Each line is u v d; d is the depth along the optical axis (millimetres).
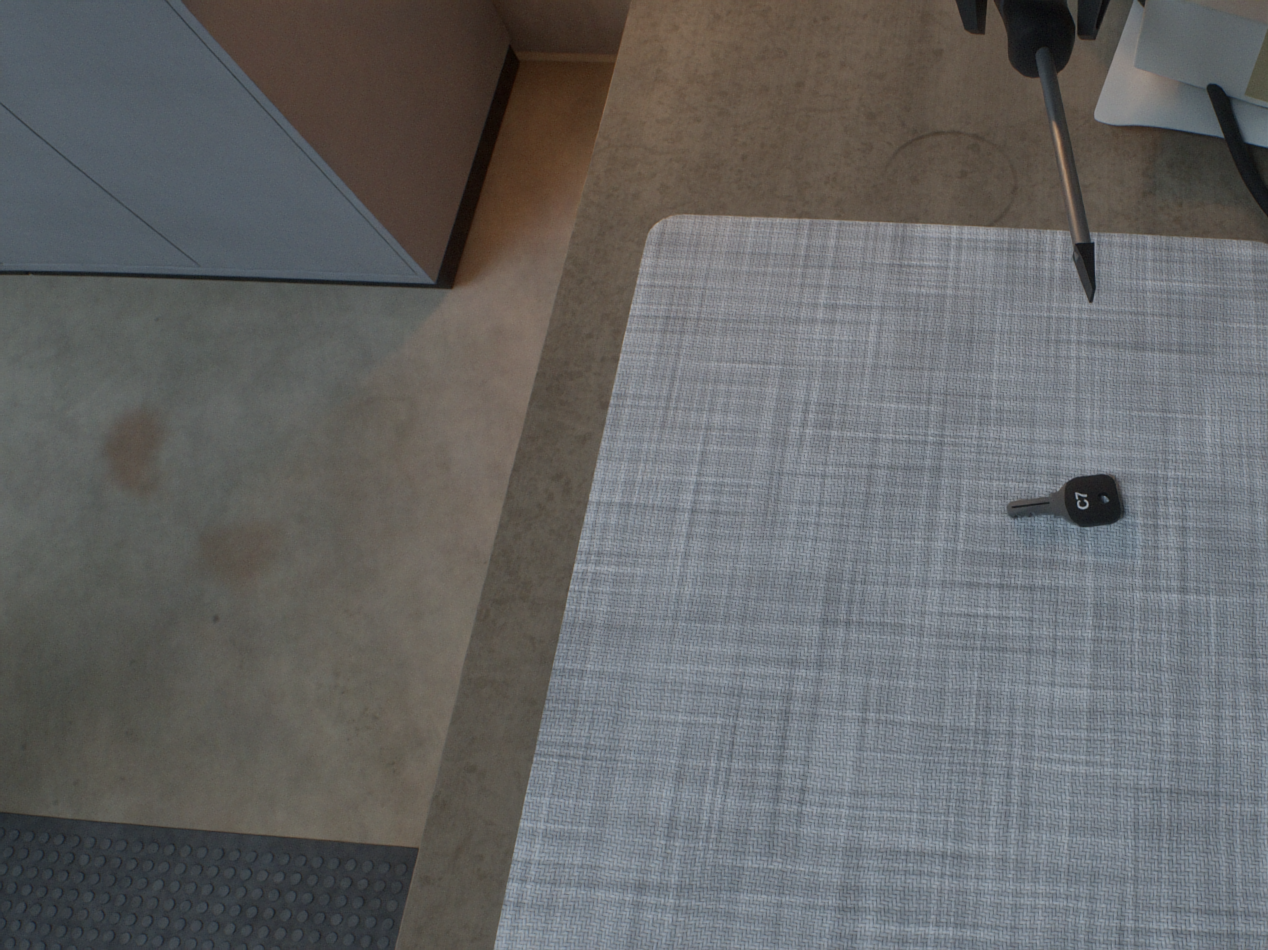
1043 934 319
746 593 362
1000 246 412
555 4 1691
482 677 356
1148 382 388
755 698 349
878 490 375
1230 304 400
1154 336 395
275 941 1274
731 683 351
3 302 1640
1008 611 357
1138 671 348
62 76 1156
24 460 1532
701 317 404
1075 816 332
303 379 1569
